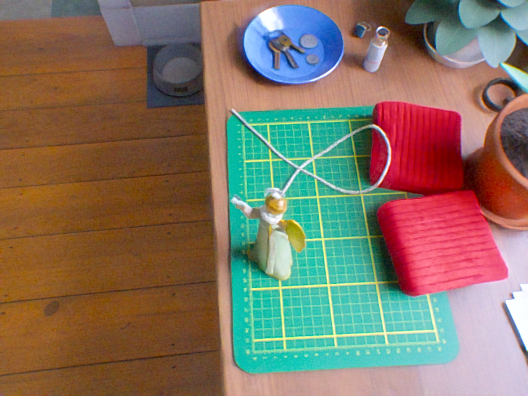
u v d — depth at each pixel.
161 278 1.263
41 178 1.394
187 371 1.160
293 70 0.567
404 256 0.430
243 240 0.472
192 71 1.557
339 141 0.521
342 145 0.522
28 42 1.615
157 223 1.332
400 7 0.618
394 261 0.445
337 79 0.566
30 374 1.158
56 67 1.576
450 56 0.567
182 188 1.382
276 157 0.515
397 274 0.438
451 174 0.472
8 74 1.562
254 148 0.520
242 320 0.438
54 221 1.334
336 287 0.452
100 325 1.208
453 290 0.454
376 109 0.508
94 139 1.454
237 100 0.552
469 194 0.462
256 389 0.414
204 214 1.345
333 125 0.534
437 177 0.470
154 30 1.575
